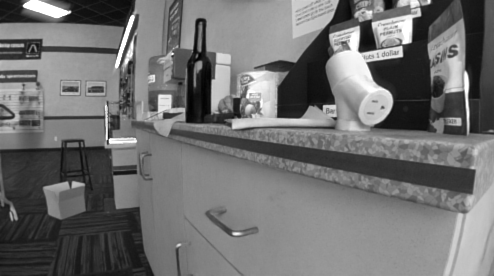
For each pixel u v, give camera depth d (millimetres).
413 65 405
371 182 170
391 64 443
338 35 609
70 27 6212
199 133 441
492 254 385
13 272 1043
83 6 5268
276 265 308
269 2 1185
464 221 147
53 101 6155
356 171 180
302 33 1004
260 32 1258
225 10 1589
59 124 6292
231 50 1522
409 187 145
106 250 1562
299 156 232
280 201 300
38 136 5963
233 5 1496
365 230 201
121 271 1334
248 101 502
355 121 255
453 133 204
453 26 202
